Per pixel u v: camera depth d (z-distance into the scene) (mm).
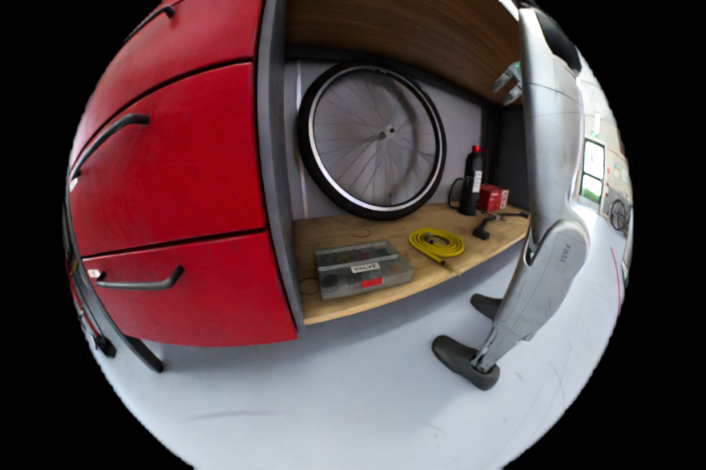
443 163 708
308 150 531
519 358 239
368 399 254
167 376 183
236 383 252
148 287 99
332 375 308
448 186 1015
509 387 183
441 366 301
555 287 117
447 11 208
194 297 155
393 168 848
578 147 70
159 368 181
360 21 330
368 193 855
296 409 227
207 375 244
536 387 134
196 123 103
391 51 507
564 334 205
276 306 196
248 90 109
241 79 103
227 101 106
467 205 730
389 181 868
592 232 727
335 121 681
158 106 78
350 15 300
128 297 112
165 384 159
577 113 52
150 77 58
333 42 455
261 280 177
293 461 114
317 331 422
